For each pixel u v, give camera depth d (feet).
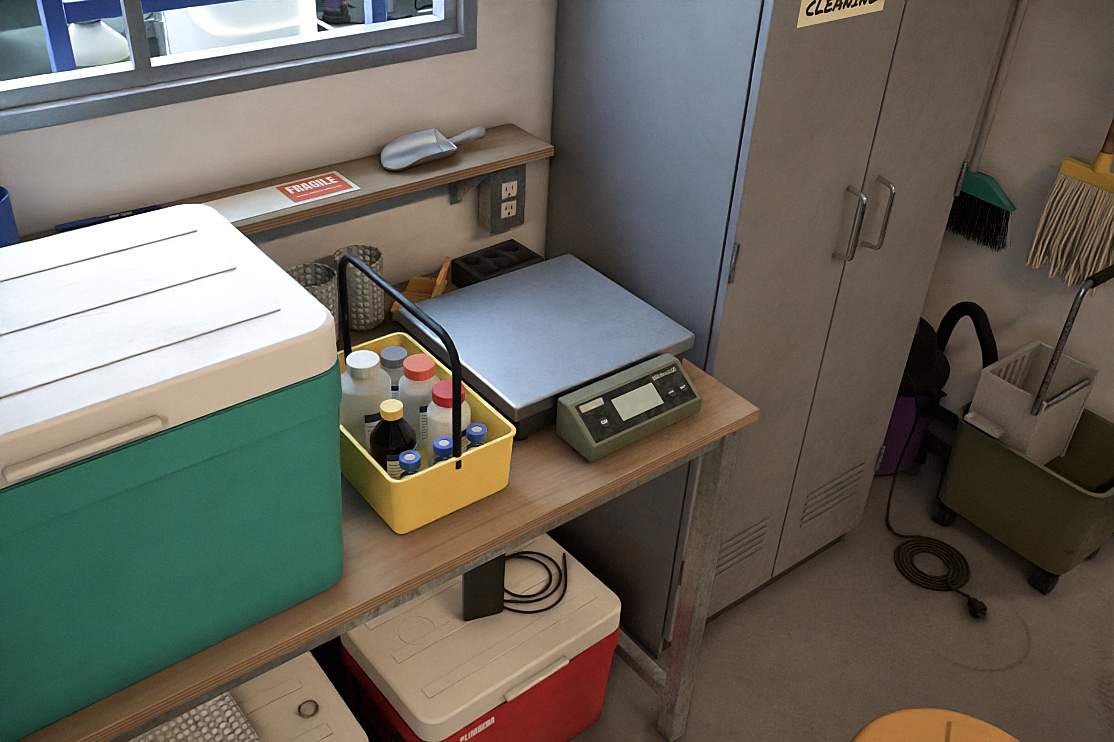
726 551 7.069
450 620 6.197
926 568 8.289
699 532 5.833
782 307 6.066
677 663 6.442
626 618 7.551
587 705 6.689
